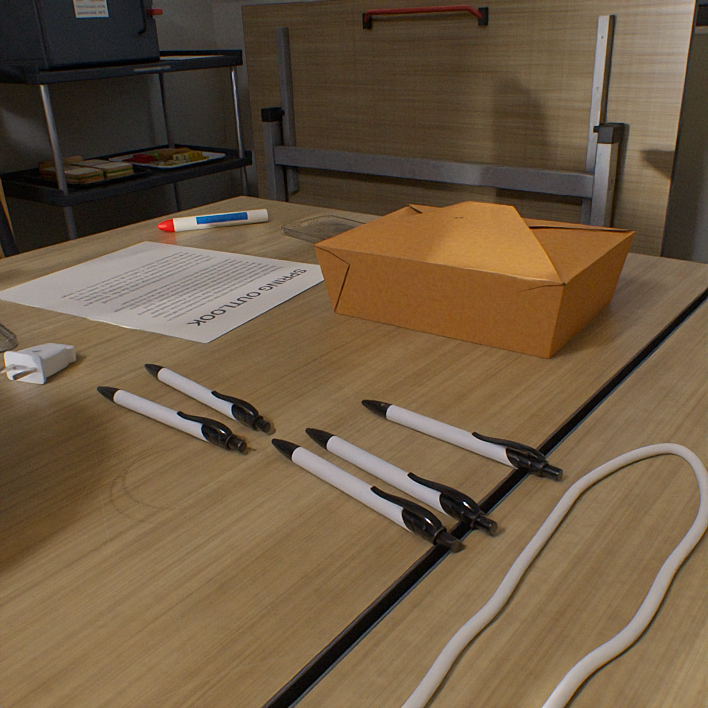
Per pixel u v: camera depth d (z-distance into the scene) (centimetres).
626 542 36.2
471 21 209.7
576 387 51.3
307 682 30.1
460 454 44.1
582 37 192.9
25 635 32.2
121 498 41.3
